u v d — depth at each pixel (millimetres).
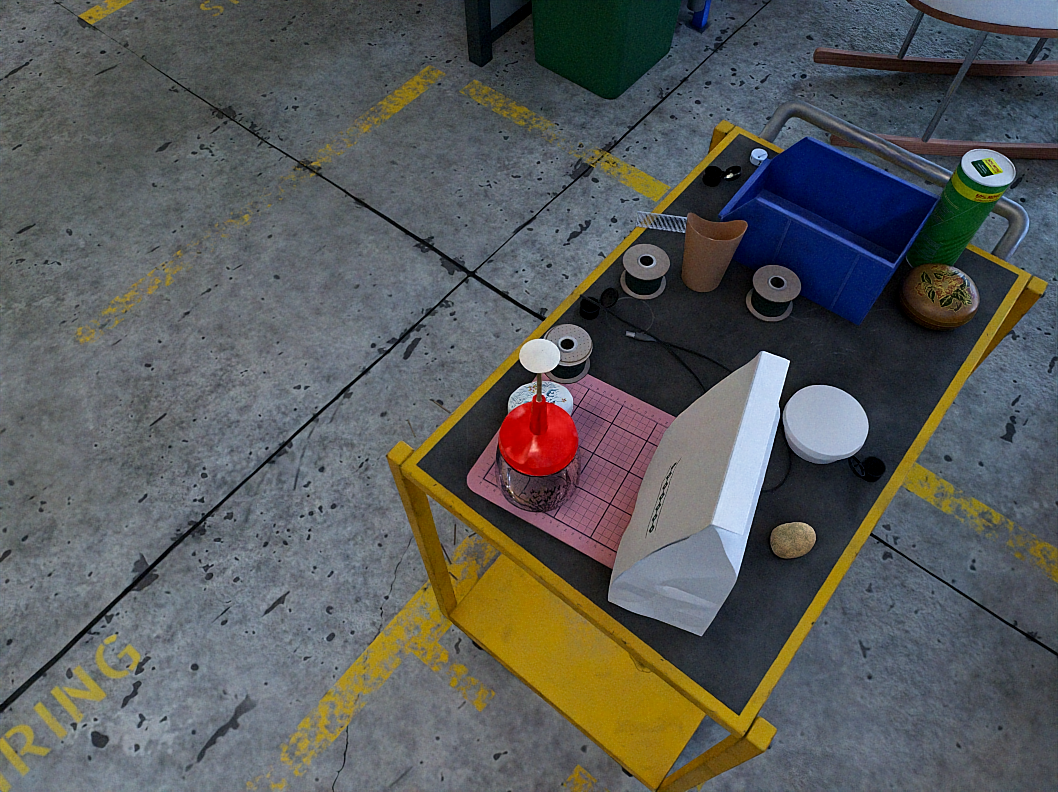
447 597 1510
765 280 1086
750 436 682
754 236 1108
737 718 846
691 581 755
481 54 2691
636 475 986
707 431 761
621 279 1141
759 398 701
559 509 963
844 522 958
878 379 1061
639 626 894
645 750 1457
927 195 1062
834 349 1085
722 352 1082
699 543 685
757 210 1070
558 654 1543
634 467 991
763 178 1197
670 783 1290
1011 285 1142
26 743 1643
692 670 870
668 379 1060
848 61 2689
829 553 938
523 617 1579
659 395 1048
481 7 2555
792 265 1102
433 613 1782
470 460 999
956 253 1108
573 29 2518
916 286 1084
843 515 963
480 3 2541
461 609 1587
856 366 1071
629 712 1490
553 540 946
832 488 981
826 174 1141
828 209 1182
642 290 1116
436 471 991
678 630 892
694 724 1479
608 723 1480
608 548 938
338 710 1678
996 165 1017
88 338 2159
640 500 863
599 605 906
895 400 1045
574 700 1500
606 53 2499
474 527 961
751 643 885
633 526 840
